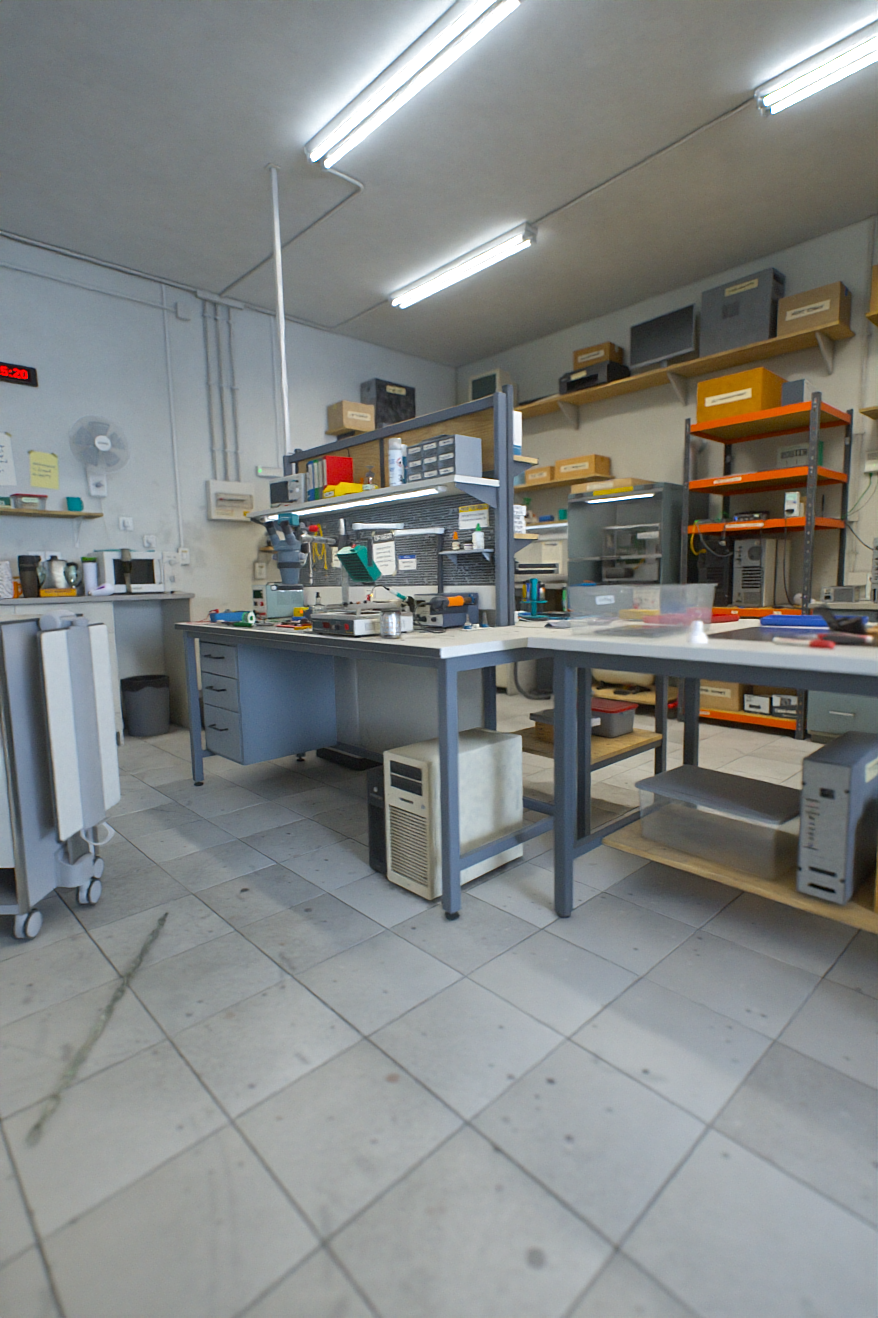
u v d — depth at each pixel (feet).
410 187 10.982
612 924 5.899
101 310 13.478
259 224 12.017
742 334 13.394
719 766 10.609
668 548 13.831
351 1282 2.974
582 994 4.930
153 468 14.389
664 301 15.321
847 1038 4.428
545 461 18.223
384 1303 2.881
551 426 17.964
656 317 14.902
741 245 13.208
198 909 6.338
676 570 14.141
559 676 5.759
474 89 8.839
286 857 7.476
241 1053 4.399
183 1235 3.199
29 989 5.159
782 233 12.791
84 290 13.245
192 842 7.973
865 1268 2.993
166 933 5.921
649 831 6.476
